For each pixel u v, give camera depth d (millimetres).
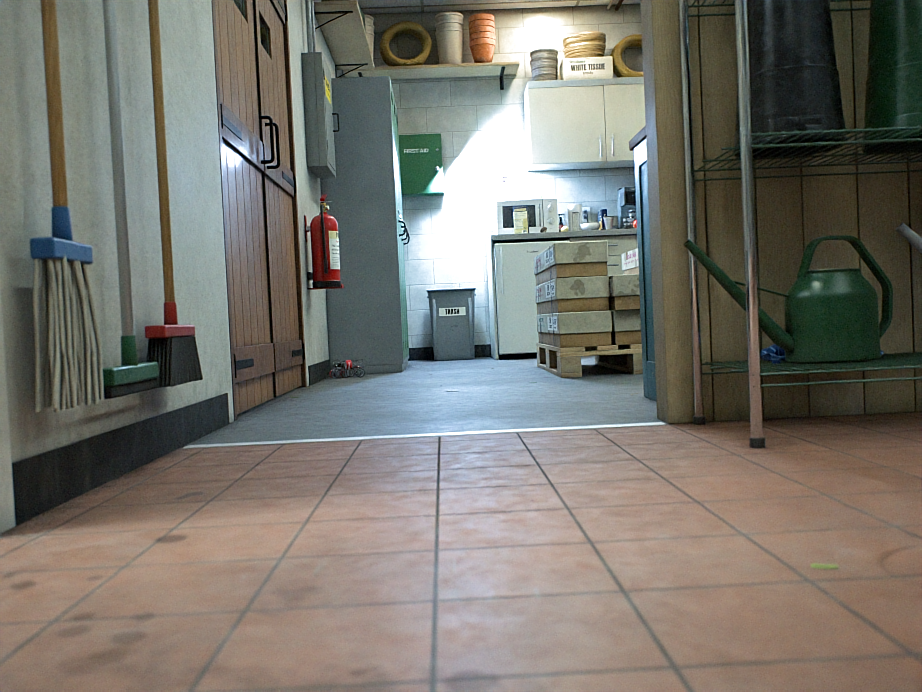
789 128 1874
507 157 6764
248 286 3181
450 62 6500
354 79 5149
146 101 2091
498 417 2559
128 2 1998
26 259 1446
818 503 1261
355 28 5524
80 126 1693
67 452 1556
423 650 765
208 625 857
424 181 6604
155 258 2103
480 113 6750
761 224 2223
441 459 1825
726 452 1746
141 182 2029
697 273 2181
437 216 6765
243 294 3095
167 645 807
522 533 1165
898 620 784
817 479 1434
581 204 6461
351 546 1138
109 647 808
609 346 4090
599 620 820
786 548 1034
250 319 3192
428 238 6768
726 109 2213
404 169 6598
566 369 4089
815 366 1924
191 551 1151
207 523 1316
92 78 1764
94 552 1170
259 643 801
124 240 1733
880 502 1249
